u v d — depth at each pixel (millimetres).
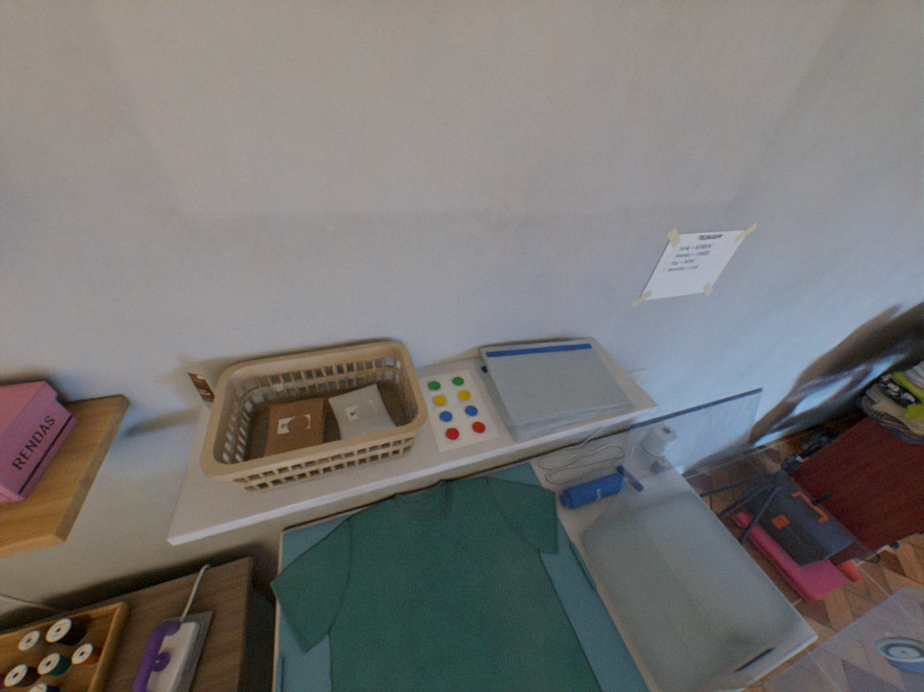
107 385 455
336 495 445
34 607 713
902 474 1313
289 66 315
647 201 560
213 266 404
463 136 403
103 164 316
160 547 725
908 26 510
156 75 291
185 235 374
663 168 528
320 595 733
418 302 537
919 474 1273
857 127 611
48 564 642
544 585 785
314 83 329
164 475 595
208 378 499
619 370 677
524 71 381
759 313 952
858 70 532
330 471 445
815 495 1581
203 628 667
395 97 357
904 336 1598
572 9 359
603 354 710
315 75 325
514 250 534
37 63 267
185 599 705
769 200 659
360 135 368
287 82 322
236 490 433
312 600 725
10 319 370
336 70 328
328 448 392
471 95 379
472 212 469
